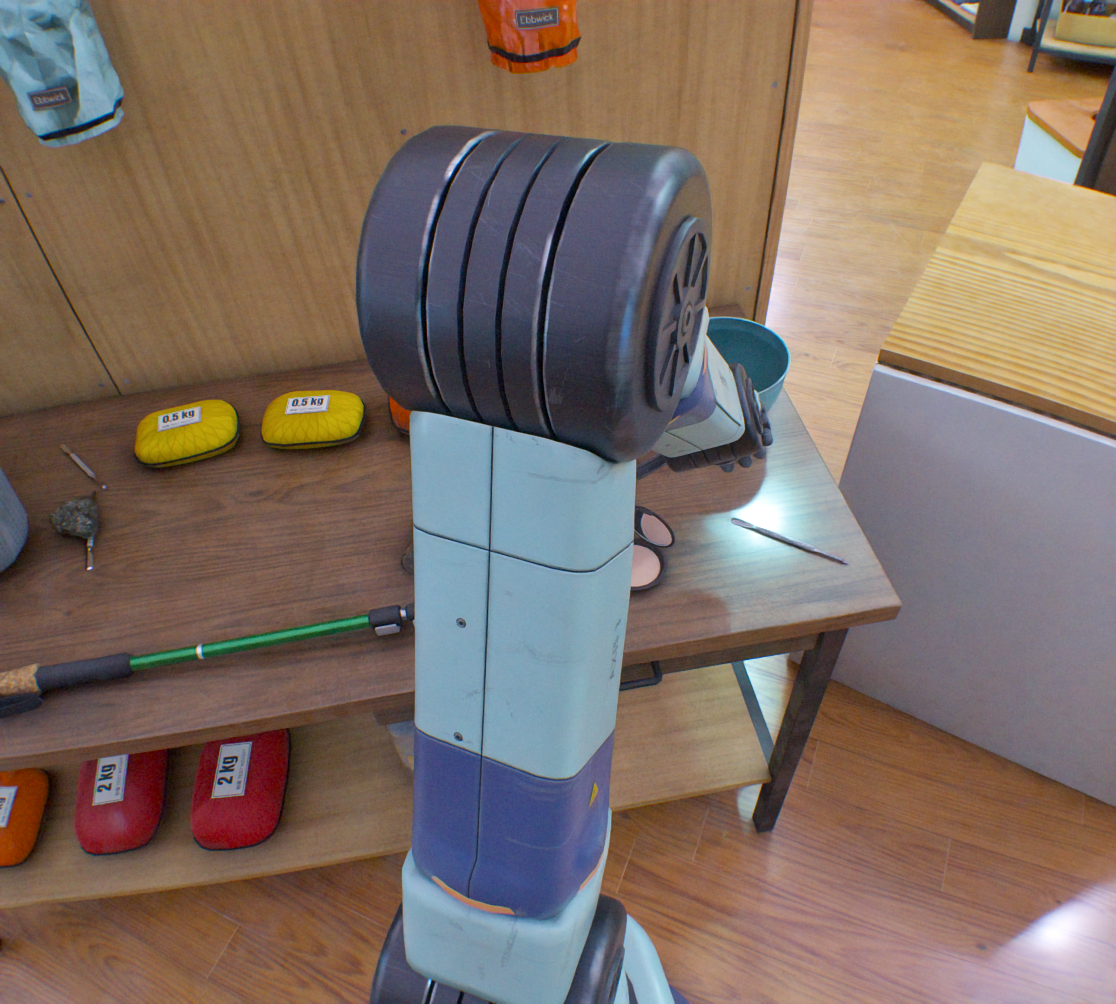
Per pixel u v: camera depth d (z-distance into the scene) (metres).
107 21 0.845
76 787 1.348
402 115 0.983
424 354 0.256
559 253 0.229
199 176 0.994
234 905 1.418
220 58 0.899
